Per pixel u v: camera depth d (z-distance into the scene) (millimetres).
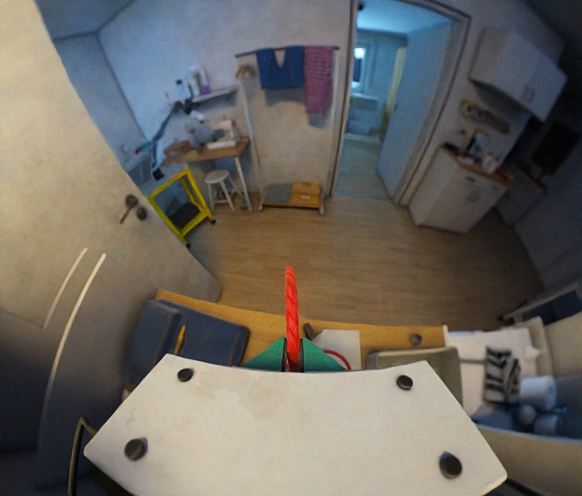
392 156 1756
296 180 1898
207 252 1665
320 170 1722
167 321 366
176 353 336
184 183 1557
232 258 1594
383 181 2083
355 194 1975
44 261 232
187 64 890
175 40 687
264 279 1442
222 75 1000
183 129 1467
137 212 557
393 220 1689
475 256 1302
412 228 1604
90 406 198
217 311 433
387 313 1165
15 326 120
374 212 1776
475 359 280
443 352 281
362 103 2651
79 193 316
